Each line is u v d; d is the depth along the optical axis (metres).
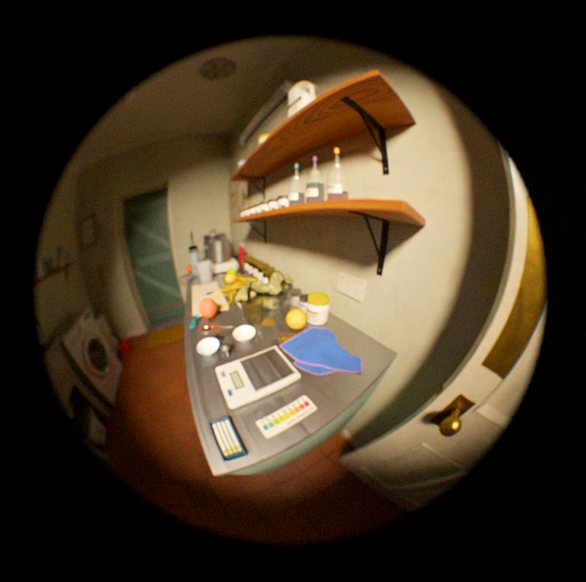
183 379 1.120
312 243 0.656
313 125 0.285
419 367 0.333
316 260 0.662
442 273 0.256
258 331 0.539
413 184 0.248
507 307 0.060
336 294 0.608
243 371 0.352
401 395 0.388
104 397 0.446
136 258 1.489
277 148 0.453
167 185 1.339
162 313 1.975
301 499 0.303
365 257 0.455
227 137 1.333
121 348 1.180
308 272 0.730
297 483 0.422
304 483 0.420
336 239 0.539
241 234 1.517
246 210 0.852
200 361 0.389
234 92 0.541
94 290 0.963
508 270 0.058
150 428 0.545
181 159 1.174
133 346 1.328
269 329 0.551
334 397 0.300
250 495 0.313
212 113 0.794
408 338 0.368
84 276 0.795
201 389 0.302
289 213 0.431
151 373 1.065
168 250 1.773
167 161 1.076
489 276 0.140
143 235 1.455
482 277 0.158
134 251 1.438
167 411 0.762
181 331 1.777
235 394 0.287
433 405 0.171
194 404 0.258
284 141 0.396
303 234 0.692
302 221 0.673
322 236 0.595
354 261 0.497
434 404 0.170
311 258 0.687
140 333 1.581
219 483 0.353
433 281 0.282
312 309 0.549
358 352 0.431
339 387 0.325
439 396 0.164
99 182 0.532
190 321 0.573
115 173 0.661
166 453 0.418
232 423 0.234
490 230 0.113
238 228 1.575
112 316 1.237
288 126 0.296
